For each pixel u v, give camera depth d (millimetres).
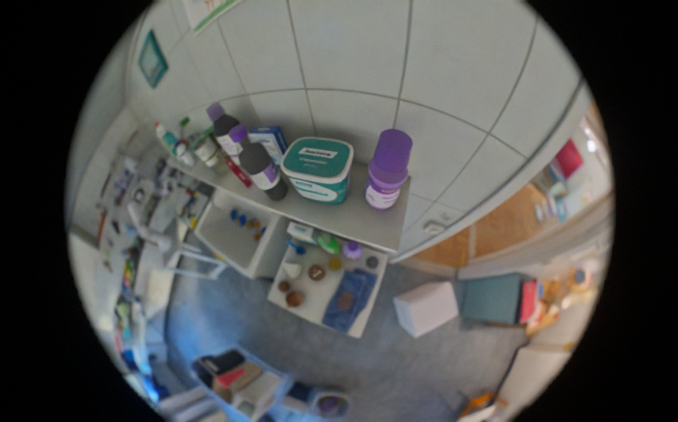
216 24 113
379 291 1512
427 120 258
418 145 322
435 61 151
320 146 329
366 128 339
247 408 396
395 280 1549
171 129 645
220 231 1130
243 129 227
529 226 1522
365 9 108
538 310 435
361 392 921
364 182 421
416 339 1201
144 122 670
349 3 102
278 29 157
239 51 200
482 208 371
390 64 189
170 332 1051
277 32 164
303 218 386
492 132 195
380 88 239
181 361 795
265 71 255
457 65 136
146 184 646
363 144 388
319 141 337
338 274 857
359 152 419
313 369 1113
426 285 1364
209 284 1576
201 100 365
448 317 909
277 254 1107
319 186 322
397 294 1477
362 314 743
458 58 125
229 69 248
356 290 791
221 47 181
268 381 796
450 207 463
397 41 147
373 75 220
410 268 1590
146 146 990
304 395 799
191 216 1048
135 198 520
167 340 870
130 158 724
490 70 106
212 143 388
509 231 1578
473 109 185
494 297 851
